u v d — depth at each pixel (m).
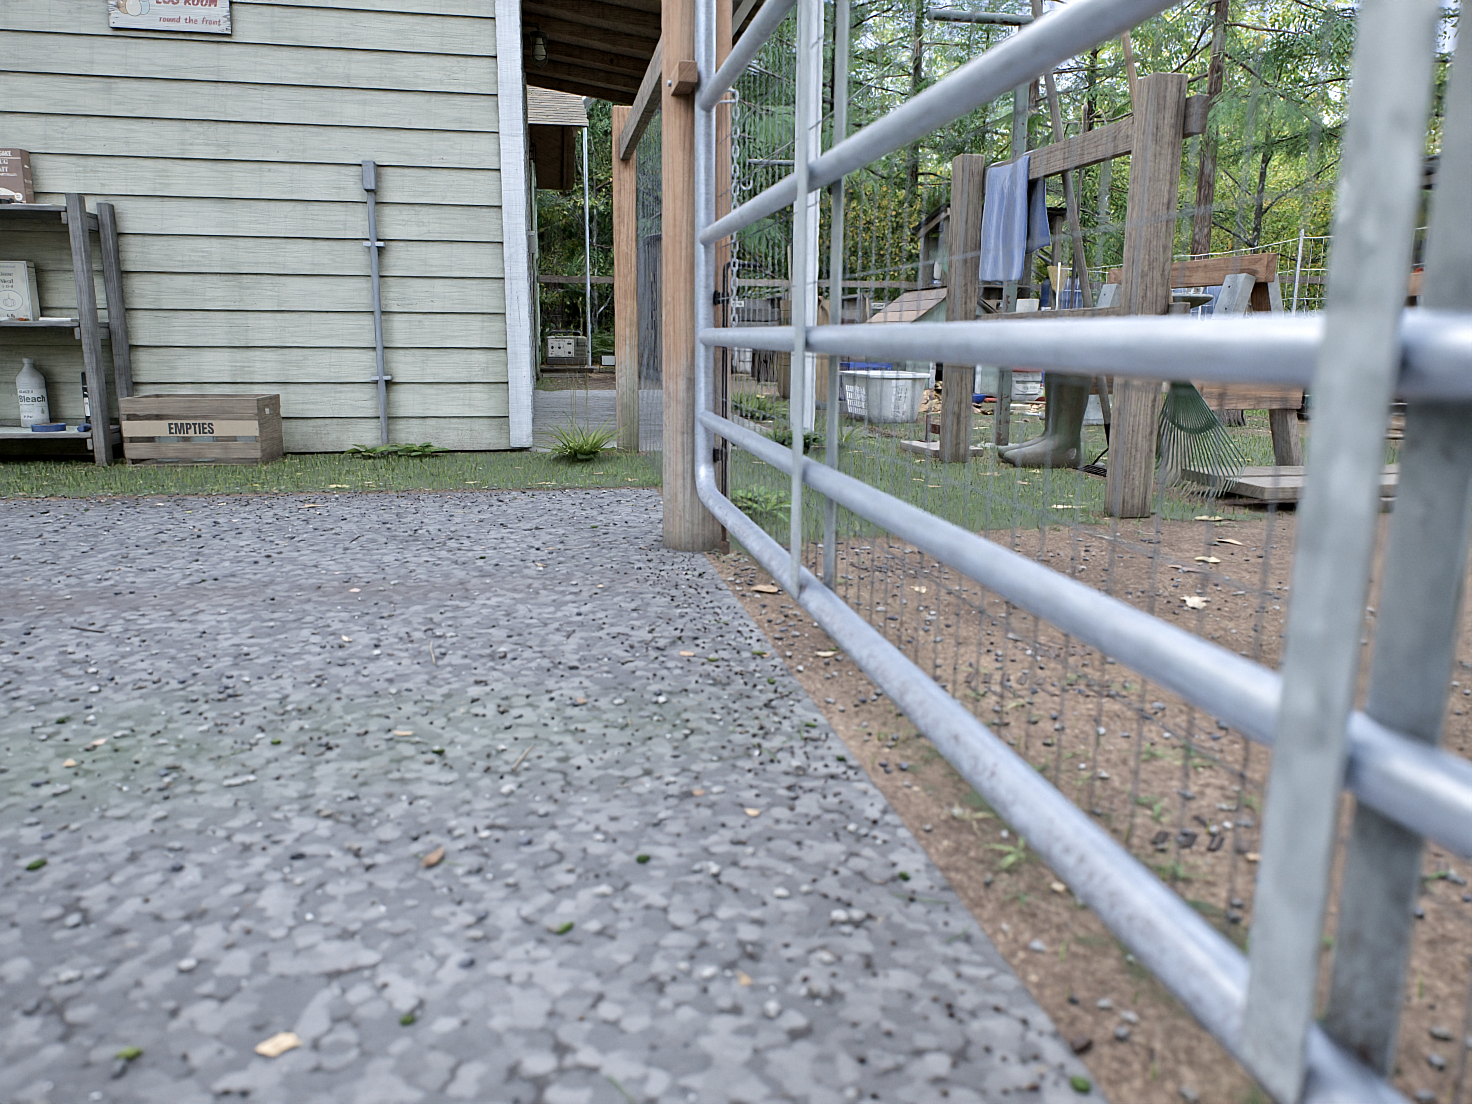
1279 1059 0.475
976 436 5.040
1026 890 0.924
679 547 2.360
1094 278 17.794
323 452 4.210
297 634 1.683
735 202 2.088
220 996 0.767
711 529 2.351
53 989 0.774
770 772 1.168
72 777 1.139
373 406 4.138
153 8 3.725
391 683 1.452
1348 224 0.421
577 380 10.701
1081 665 1.550
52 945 0.829
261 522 2.661
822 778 1.153
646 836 1.017
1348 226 0.421
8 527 2.565
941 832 1.030
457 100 3.982
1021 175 3.516
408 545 2.390
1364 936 0.483
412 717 1.325
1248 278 3.345
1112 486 2.849
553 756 1.207
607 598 1.928
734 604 1.893
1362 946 0.484
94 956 0.815
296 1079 0.683
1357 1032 0.488
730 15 2.185
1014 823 0.751
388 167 3.985
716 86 1.922
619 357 4.182
